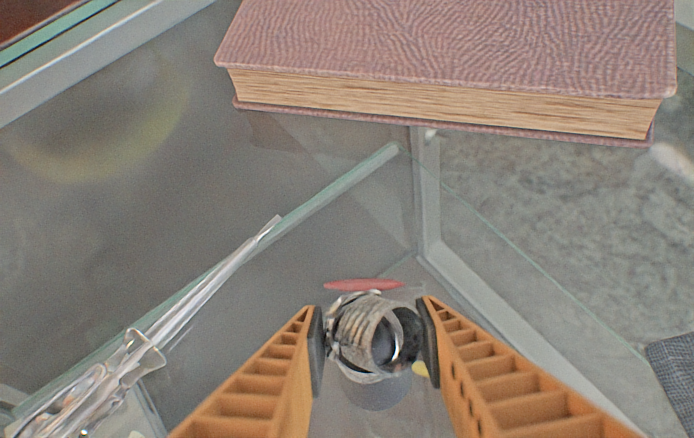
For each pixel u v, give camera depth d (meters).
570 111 0.232
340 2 0.264
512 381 0.106
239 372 0.122
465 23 0.244
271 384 0.116
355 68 0.241
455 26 0.244
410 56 0.239
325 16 0.261
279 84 0.264
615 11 0.234
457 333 0.134
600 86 0.215
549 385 0.103
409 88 0.244
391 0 0.259
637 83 0.213
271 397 0.107
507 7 0.245
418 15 0.251
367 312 0.149
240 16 0.271
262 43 0.258
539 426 0.086
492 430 0.086
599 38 0.228
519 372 0.115
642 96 0.211
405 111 0.256
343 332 0.155
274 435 0.091
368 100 0.257
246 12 0.271
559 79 0.220
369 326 0.145
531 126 0.243
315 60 0.247
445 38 0.241
